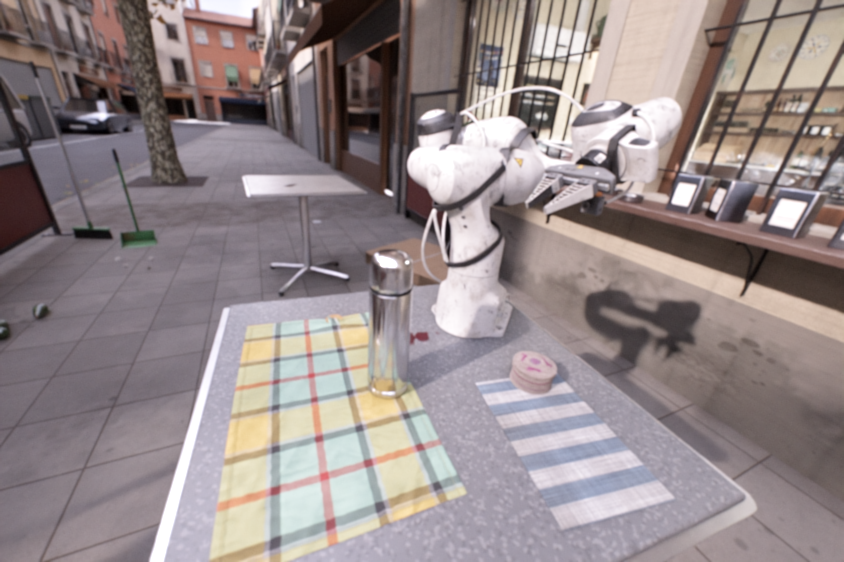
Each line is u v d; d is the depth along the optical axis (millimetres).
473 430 513
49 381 1506
